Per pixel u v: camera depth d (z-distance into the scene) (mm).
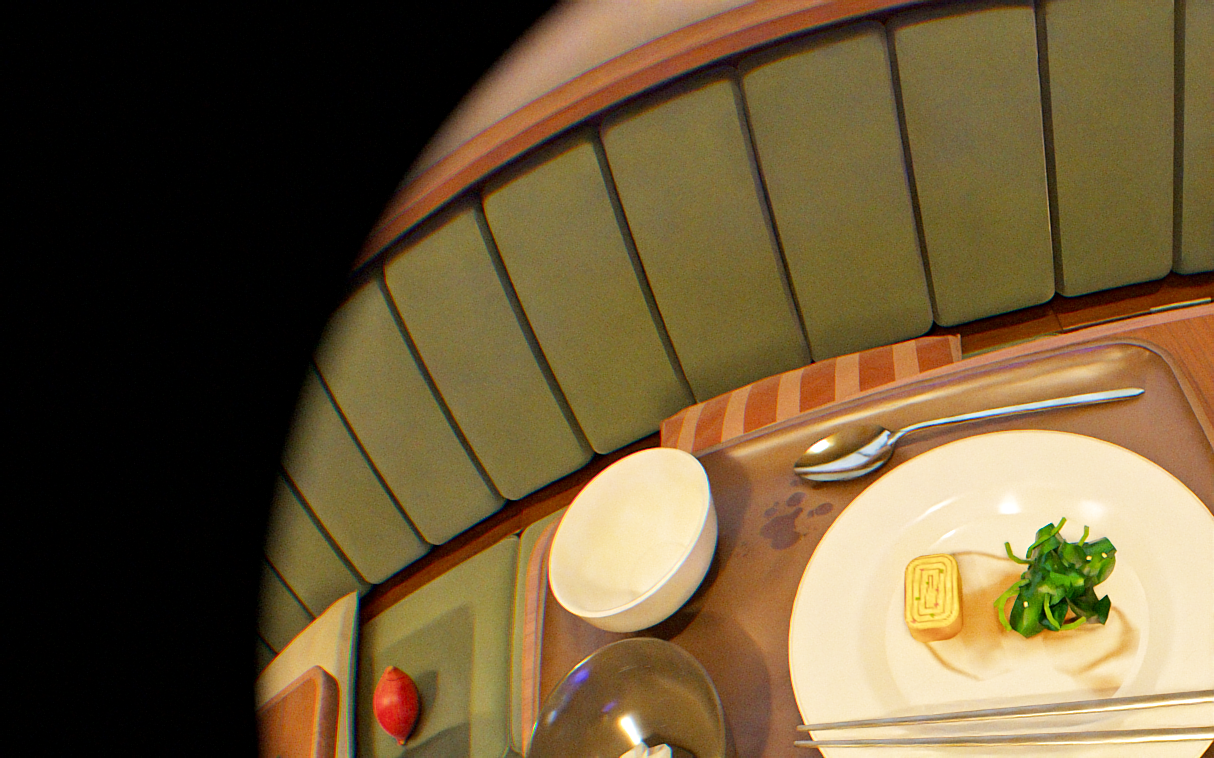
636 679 345
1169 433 454
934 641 388
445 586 727
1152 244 850
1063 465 423
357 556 632
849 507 405
